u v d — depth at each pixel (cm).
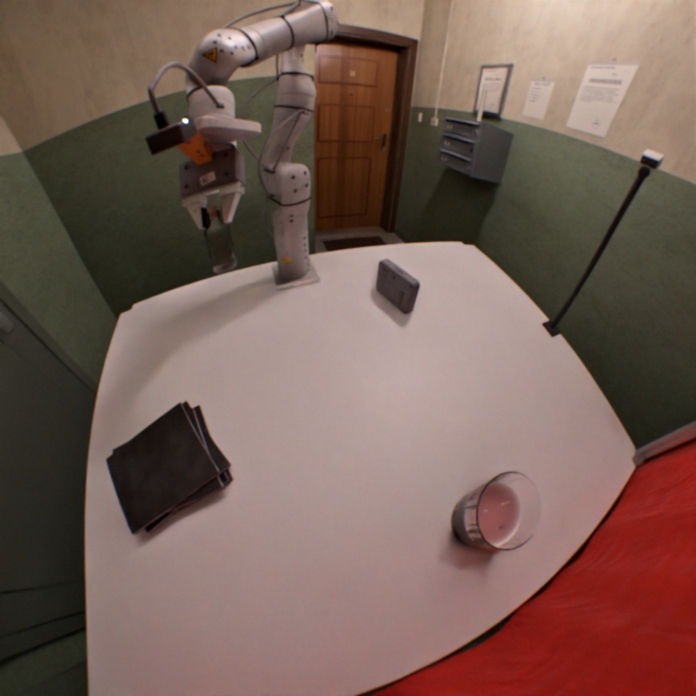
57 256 59.3
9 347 36.2
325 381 53.5
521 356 59.9
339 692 16.6
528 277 118.6
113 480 31.1
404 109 151.0
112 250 83.2
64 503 44.3
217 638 20.6
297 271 70.1
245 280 74.0
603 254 67.7
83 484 56.8
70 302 70.1
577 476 38.3
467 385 54.0
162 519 30.6
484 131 84.3
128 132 49.7
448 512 37.4
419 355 58.6
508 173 102.8
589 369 88.3
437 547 33.4
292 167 46.9
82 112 35.4
